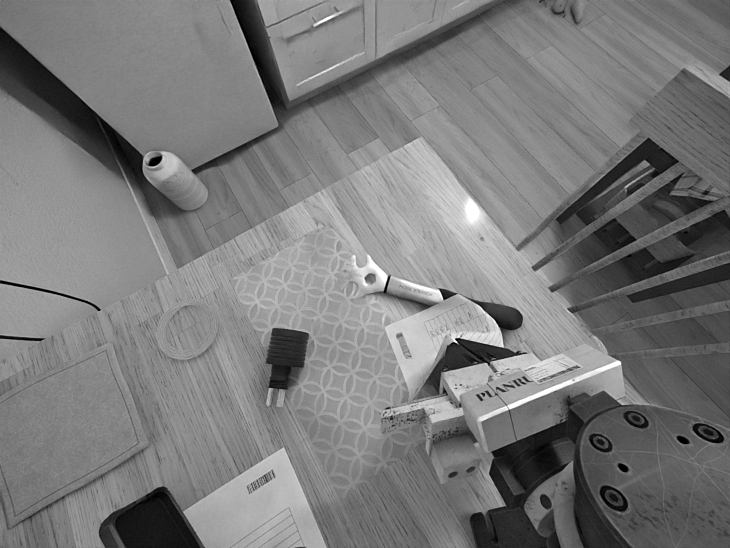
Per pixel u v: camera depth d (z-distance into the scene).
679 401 1.049
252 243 0.452
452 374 0.247
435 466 0.222
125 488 0.360
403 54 1.576
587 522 0.118
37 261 0.644
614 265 1.202
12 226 0.641
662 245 1.022
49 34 0.807
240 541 0.341
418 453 0.363
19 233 0.646
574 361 0.177
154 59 0.948
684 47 1.533
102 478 0.363
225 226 1.292
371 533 0.340
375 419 0.373
